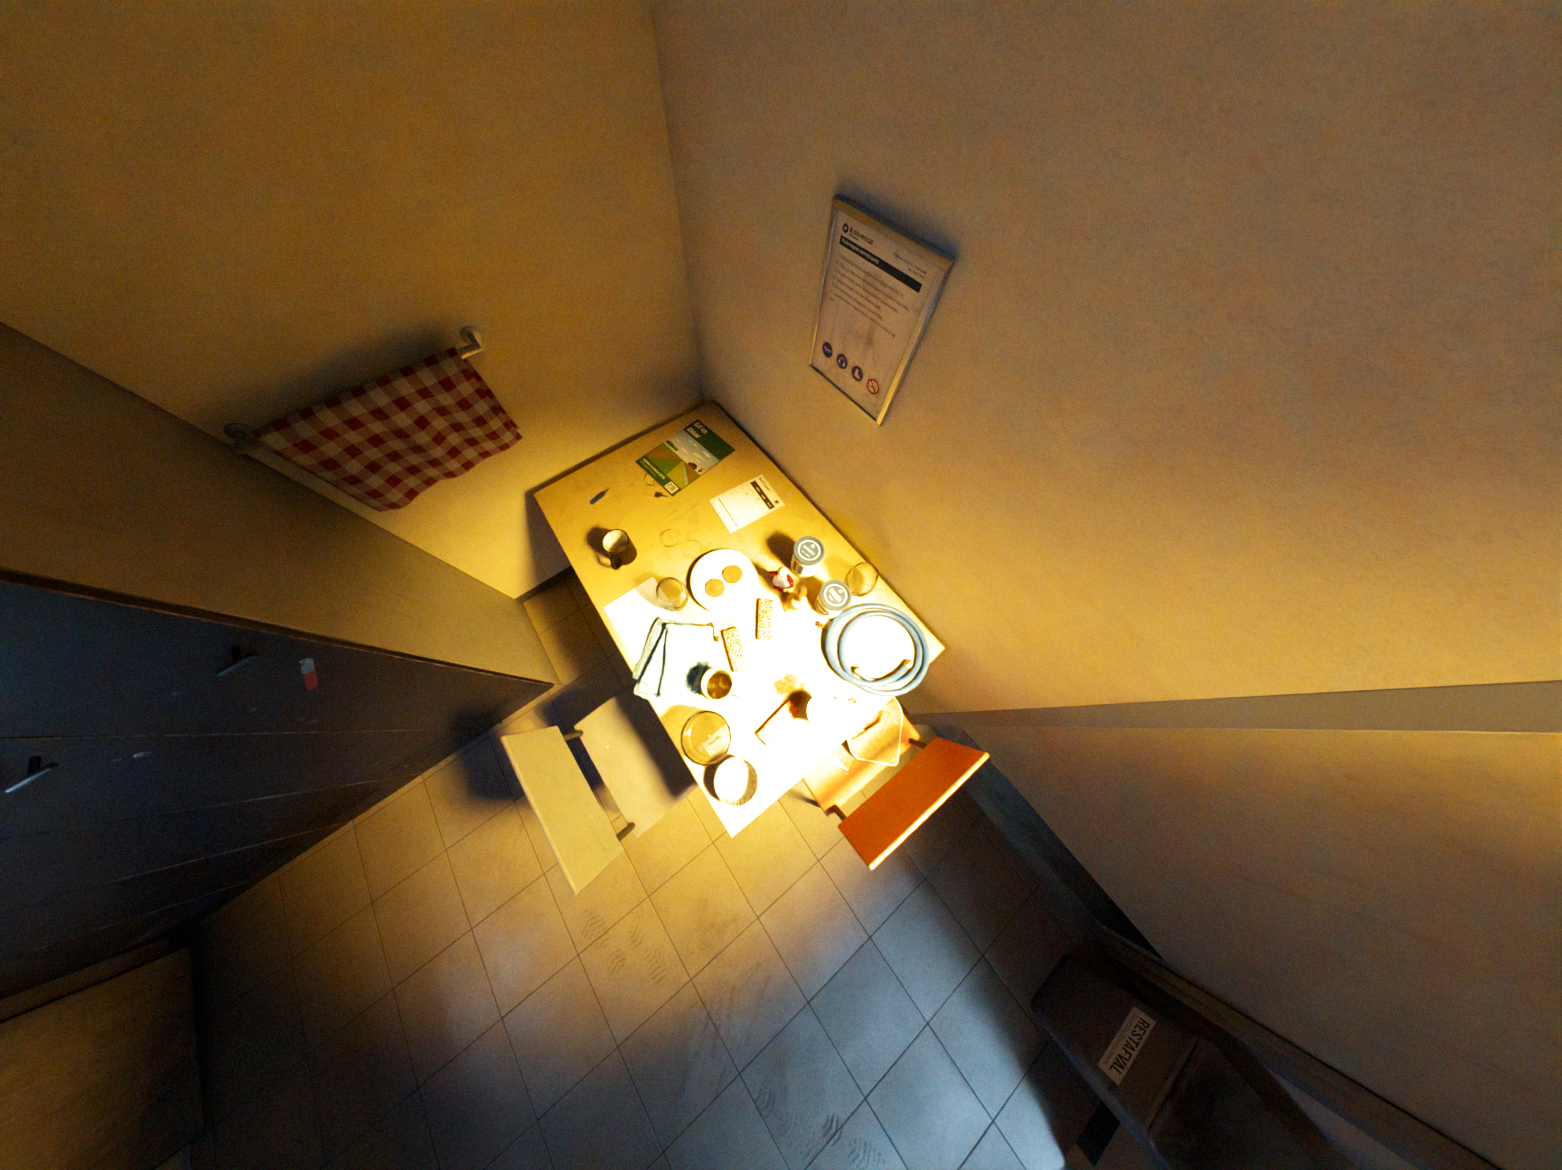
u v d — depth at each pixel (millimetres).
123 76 422
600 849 871
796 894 1343
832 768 1145
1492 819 374
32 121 407
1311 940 629
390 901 1304
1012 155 381
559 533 1173
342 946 1243
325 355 737
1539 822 347
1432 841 425
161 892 942
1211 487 395
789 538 1175
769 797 869
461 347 835
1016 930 1295
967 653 973
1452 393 251
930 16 368
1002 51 342
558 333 999
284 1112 1061
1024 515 616
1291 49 232
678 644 994
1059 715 801
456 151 643
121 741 575
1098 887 1151
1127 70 291
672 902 1327
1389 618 332
